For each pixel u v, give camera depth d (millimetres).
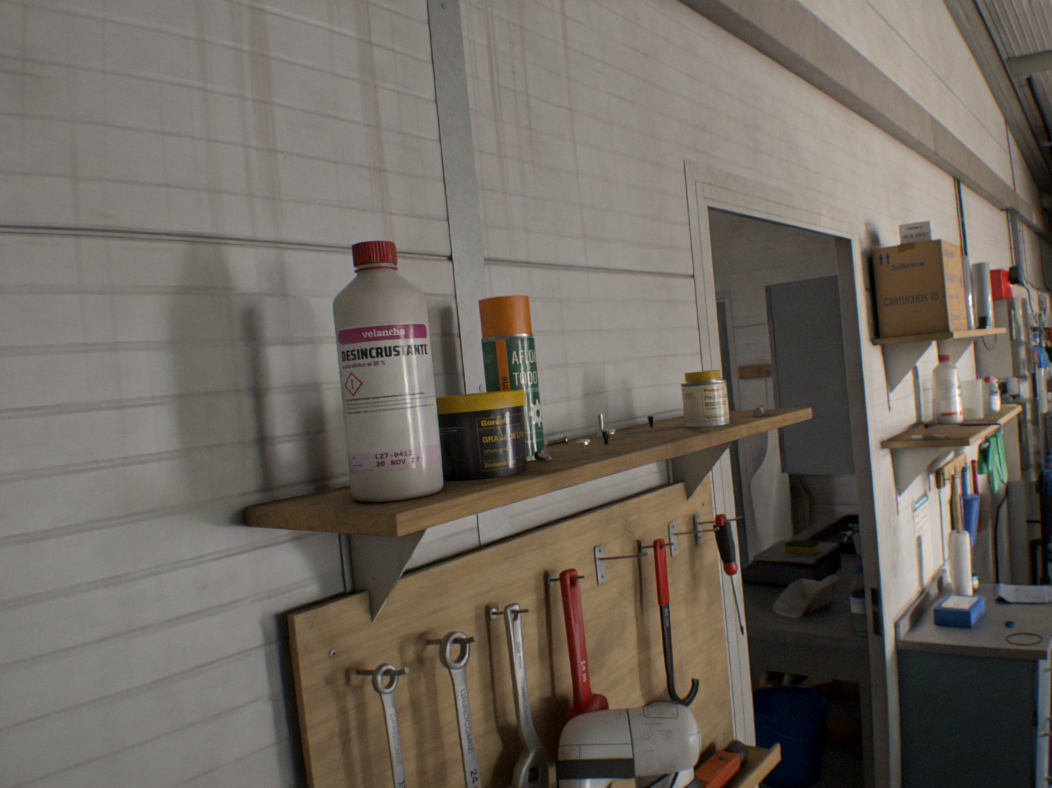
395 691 890
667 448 1011
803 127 2107
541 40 1230
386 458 724
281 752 807
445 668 951
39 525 645
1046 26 4523
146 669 707
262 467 814
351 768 837
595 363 1291
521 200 1167
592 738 976
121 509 702
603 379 1303
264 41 845
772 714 3063
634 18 1456
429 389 751
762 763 1400
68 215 679
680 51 1588
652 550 1330
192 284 768
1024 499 4193
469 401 822
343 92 925
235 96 816
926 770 2427
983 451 2745
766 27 1790
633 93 1435
